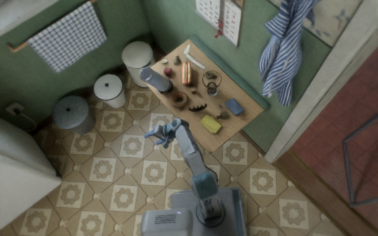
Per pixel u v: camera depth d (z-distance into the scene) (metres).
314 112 1.516
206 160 2.431
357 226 2.174
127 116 2.637
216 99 1.744
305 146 2.406
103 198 2.391
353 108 2.489
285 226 2.206
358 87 2.552
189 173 2.404
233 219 1.643
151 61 2.444
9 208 2.110
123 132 2.584
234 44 1.564
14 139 2.087
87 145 2.568
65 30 1.965
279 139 1.885
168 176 2.409
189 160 1.215
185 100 1.723
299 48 1.072
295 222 2.211
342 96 2.535
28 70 2.120
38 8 1.813
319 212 2.223
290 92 1.385
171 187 2.375
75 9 2.010
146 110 2.642
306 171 2.335
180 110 1.739
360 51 0.973
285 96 1.419
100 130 2.609
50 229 2.343
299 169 2.345
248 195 2.304
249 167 2.381
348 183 2.256
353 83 2.569
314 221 2.204
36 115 2.496
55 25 1.902
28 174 1.954
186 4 1.740
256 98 1.724
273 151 2.110
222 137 1.656
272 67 1.277
